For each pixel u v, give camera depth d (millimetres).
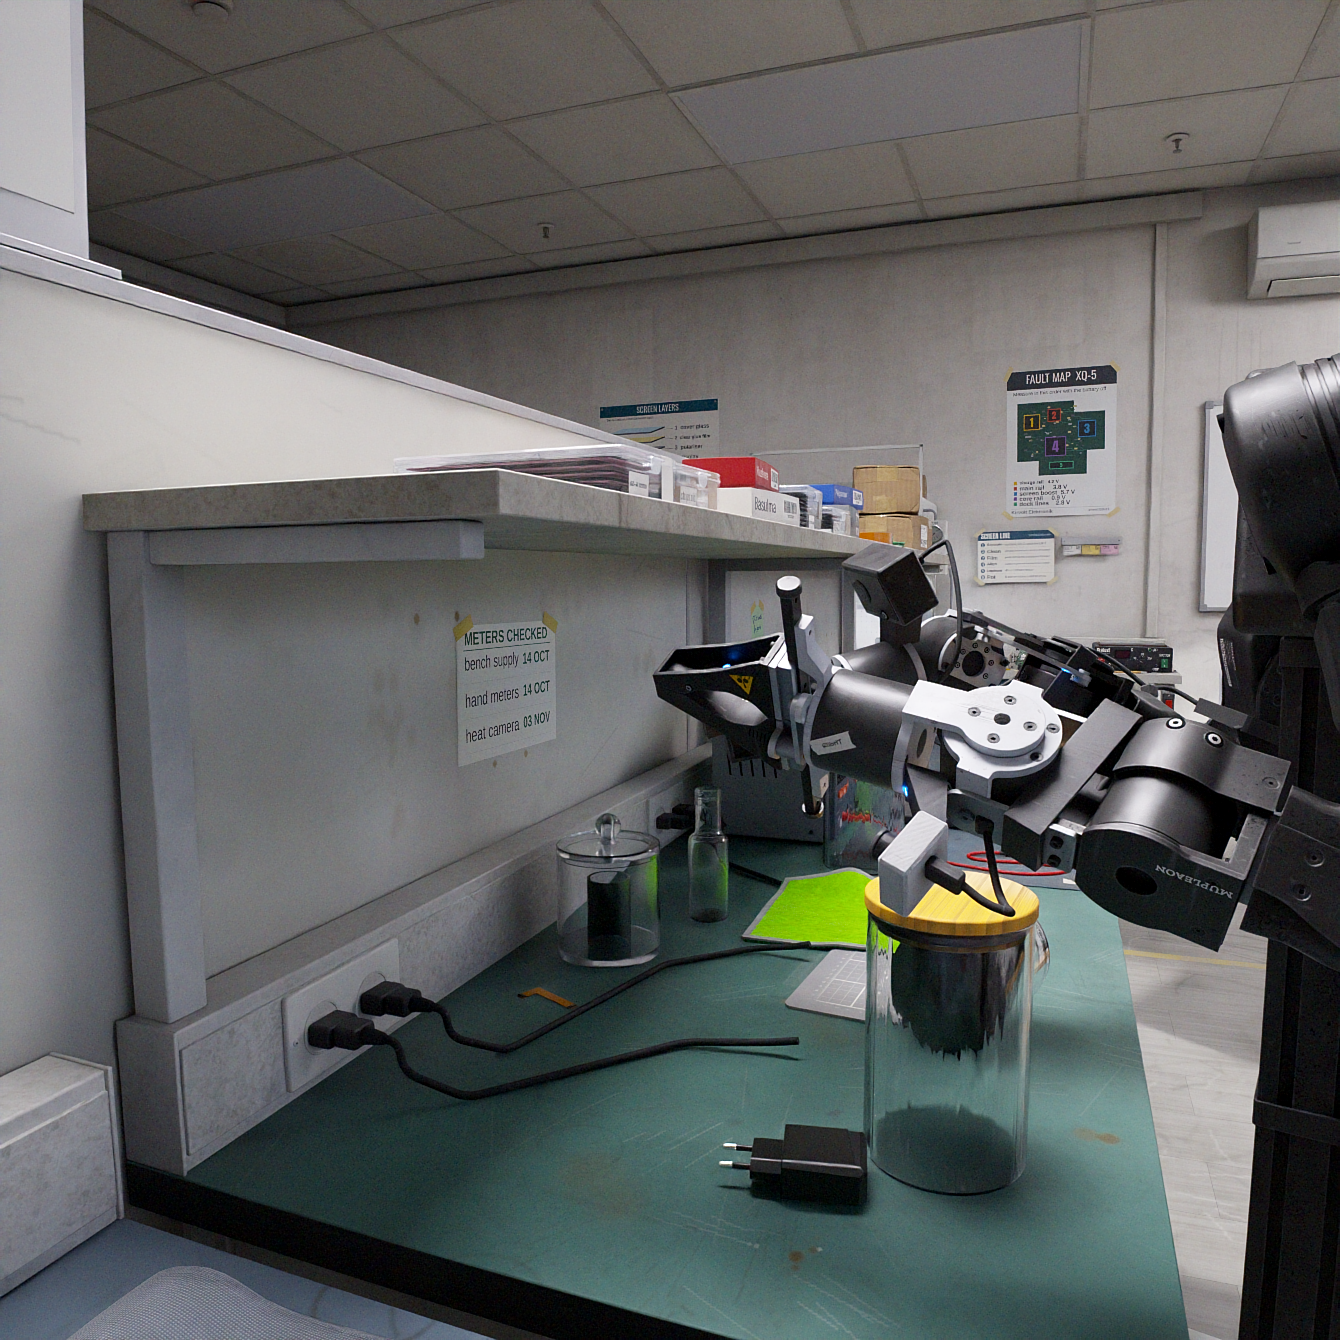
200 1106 595
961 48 2713
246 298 5007
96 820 585
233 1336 442
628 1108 668
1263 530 435
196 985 609
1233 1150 1892
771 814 1337
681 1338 470
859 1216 550
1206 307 3764
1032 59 2768
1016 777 463
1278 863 393
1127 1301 478
